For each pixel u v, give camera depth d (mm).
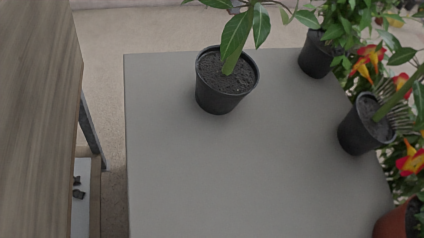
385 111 333
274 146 453
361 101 403
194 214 374
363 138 358
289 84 566
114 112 1442
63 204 363
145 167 440
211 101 475
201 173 427
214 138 477
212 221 362
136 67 618
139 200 396
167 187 412
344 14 449
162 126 502
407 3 2448
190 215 373
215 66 489
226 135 480
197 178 421
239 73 472
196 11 2151
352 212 321
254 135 475
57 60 410
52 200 315
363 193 342
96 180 936
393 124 345
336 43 466
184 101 544
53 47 390
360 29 378
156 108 533
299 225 332
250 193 391
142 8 2187
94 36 1927
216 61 498
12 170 215
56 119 383
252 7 352
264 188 394
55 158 356
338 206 339
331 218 326
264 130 482
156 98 552
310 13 327
